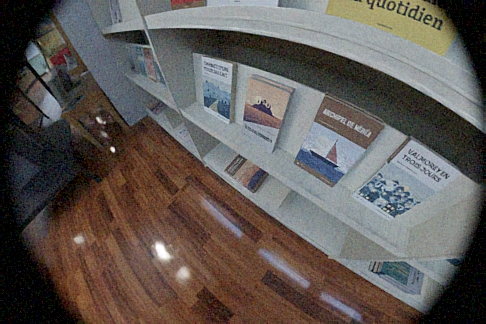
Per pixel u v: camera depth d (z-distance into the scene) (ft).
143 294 1.667
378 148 0.869
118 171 3.043
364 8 0.378
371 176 0.970
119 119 3.492
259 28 0.539
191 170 3.057
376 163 0.924
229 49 1.718
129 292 1.652
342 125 0.902
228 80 1.334
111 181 2.879
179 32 1.279
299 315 1.540
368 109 1.145
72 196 2.591
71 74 5.583
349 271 1.835
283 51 1.325
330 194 1.177
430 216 0.754
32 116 5.449
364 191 1.027
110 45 2.382
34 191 1.853
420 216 0.815
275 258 2.069
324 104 0.914
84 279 1.628
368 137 0.819
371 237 0.958
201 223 2.420
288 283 1.833
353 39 0.362
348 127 0.881
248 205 2.609
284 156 1.424
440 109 0.701
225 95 1.467
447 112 0.670
